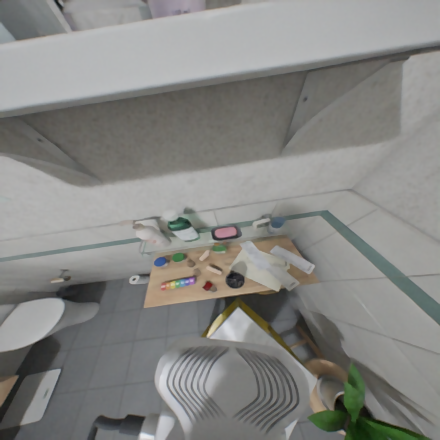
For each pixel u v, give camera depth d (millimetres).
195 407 63
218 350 79
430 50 93
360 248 466
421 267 328
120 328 1158
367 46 70
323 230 616
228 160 293
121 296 1348
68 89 70
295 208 520
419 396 403
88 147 233
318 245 675
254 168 323
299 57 70
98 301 1339
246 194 411
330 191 457
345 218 493
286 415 62
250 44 65
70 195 325
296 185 403
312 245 723
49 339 1158
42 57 60
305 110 221
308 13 59
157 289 649
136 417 85
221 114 214
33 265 723
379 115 248
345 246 523
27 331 854
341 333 674
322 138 275
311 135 266
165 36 60
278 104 212
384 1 59
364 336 543
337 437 708
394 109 242
